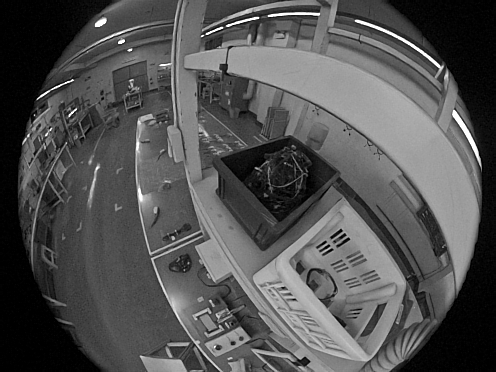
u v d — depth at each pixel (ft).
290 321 0.609
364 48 3.162
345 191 8.149
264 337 1.532
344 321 0.528
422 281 2.983
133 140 8.600
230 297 1.973
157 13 3.091
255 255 0.960
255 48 0.193
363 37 0.435
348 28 2.877
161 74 19.237
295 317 0.496
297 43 6.110
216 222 1.083
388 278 0.444
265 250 0.995
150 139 4.478
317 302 0.338
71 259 2.316
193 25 0.366
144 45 11.884
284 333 0.718
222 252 1.177
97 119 9.835
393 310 0.263
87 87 8.923
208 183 1.324
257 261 0.933
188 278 2.051
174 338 2.458
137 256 4.011
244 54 0.221
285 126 10.489
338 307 0.686
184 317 1.571
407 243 4.769
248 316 1.783
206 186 1.297
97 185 5.402
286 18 4.365
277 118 9.430
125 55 10.811
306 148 1.285
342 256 0.737
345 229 0.679
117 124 10.132
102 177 5.845
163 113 6.036
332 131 7.738
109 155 7.163
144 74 17.380
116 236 4.179
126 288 3.057
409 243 4.625
